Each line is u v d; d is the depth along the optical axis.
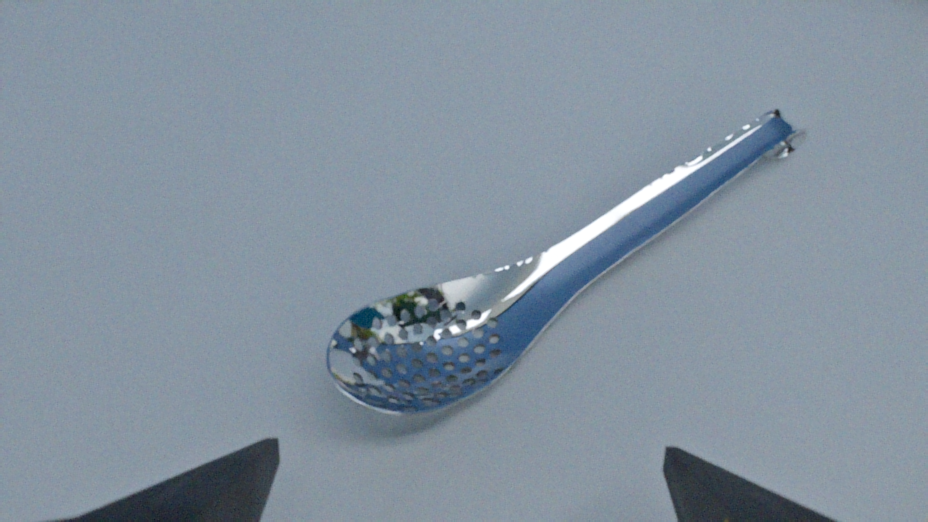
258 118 0.218
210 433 0.156
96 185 0.202
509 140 0.210
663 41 0.239
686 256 0.184
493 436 0.155
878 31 0.242
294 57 0.236
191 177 0.203
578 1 0.253
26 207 0.197
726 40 0.239
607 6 0.251
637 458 0.151
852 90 0.223
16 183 0.203
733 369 0.164
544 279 0.173
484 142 0.210
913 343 0.167
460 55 0.235
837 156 0.205
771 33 0.241
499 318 0.170
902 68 0.230
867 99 0.220
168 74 0.231
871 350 0.166
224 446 0.154
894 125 0.213
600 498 0.146
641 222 0.178
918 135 0.210
